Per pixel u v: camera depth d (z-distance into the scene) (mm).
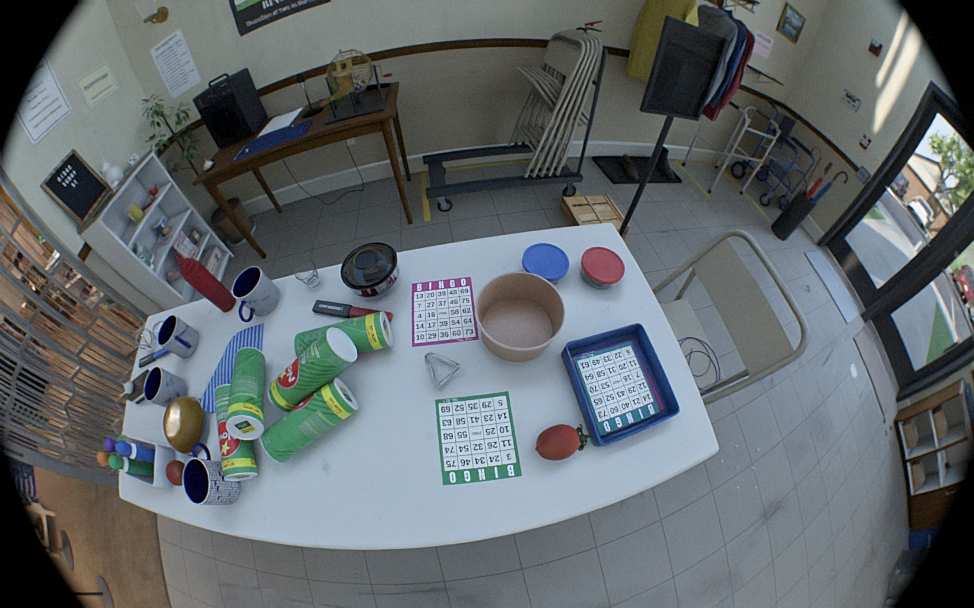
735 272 650
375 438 432
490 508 376
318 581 721
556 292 488
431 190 1657
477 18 1177
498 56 1410
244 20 757
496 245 649
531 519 366
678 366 491
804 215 1470
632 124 1954
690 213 1847
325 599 678
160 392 359
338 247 1649
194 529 711
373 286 512
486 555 843
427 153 1928
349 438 429
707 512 852
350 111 1127
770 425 1018
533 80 1186
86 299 1360
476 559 834
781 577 547
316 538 330
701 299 1439
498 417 454
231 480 336
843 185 1312
